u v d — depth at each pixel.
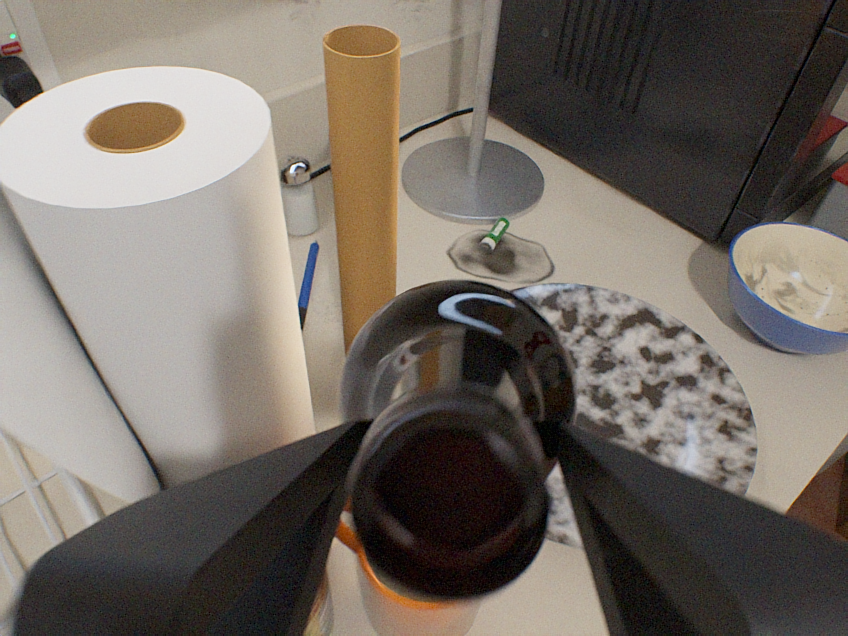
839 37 0.502
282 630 0.104
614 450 0.119
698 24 0.582
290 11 0.646
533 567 0.442
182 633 0.069
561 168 0.784
